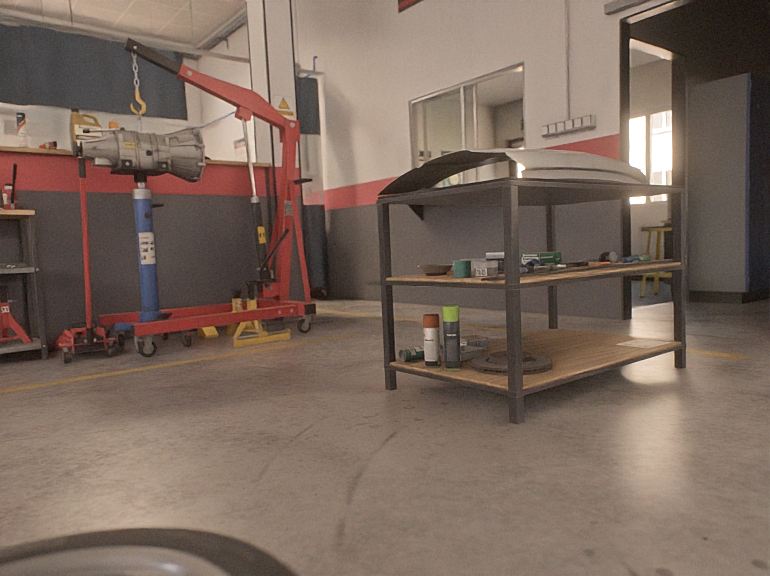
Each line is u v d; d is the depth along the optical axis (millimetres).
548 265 2282
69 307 4040
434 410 2110
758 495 1342
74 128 4042
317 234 6890
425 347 2283
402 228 5955
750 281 4732
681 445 1668
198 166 3914
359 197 6488
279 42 4870
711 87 4803
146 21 8605
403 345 3503
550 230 3073
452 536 1204
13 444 1956
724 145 4760
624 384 2368
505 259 1888
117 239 4214
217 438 1906
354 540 1206
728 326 3696
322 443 1808
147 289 3826
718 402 2071
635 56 7015
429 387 2451
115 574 728
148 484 1554
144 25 8751
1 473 1695
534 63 4560
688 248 5038
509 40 4729
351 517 1307
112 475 1631
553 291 3092
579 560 1098
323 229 6938
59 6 8020
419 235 5761
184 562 719
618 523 1233
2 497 1523
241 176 4781
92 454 1814
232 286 4762
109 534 803
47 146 3897
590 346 2571
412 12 5584
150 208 3829
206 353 3536
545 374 2077
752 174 4684
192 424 2076
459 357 2209
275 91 4860
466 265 2132
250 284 4153
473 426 1909
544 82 4503
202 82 4020
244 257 4819
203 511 1375
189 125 9603
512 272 1870
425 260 5722
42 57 5069
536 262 2403
